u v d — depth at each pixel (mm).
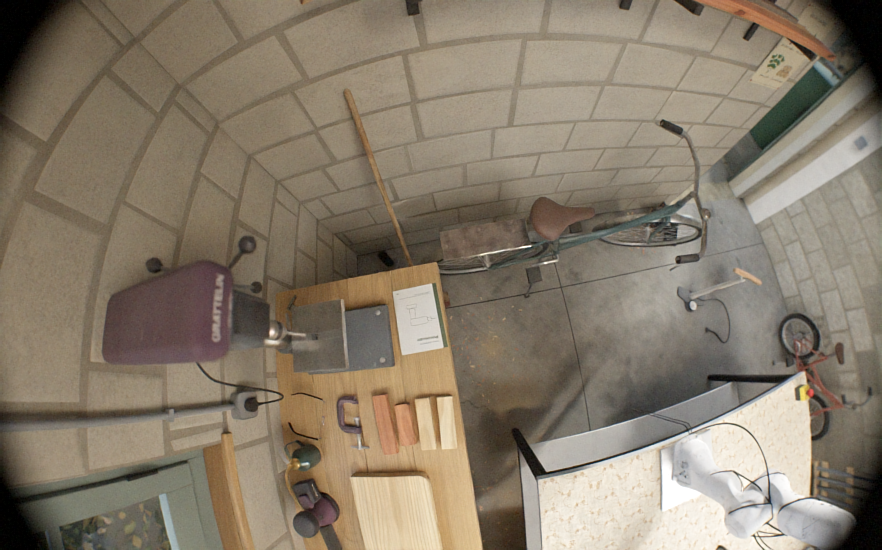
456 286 1742
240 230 761
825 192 806
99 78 234
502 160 1127
